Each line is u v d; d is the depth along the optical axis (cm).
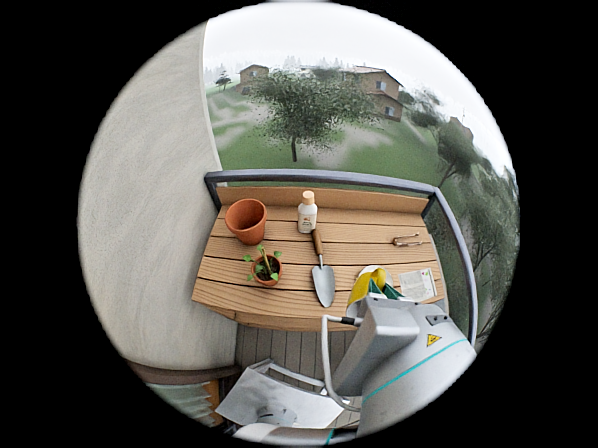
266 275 48.6
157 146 33.5
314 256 59.3
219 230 65.8
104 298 11.0
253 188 66.5
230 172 65.9
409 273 53.6
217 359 63.6
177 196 48.8
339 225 67.6
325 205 72.0
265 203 72.7
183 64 24.8
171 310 40.9
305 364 86.6
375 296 20.2
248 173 64.9
